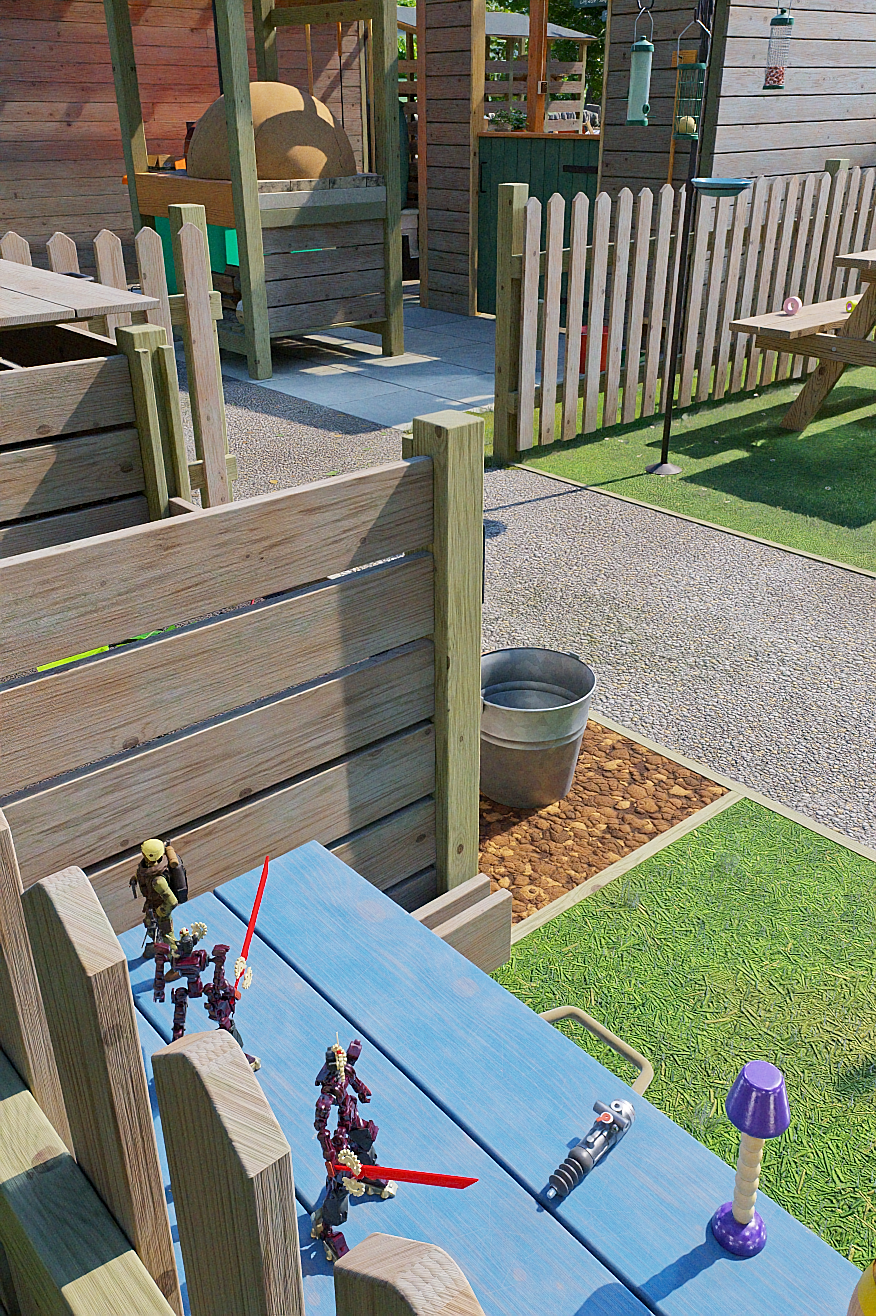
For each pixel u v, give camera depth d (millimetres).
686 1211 887
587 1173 909
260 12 5948
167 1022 1068
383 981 1115
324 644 1419
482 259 6930
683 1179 913
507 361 4040
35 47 7403
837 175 4912
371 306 5829
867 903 1891
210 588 1272
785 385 5296
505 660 2236
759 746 2357
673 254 4377
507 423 4142
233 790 1401
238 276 5592
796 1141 1463
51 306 1967
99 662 1209
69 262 2819
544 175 6358
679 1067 1572
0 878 548
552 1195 887
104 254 2870
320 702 1449
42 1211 540
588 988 1710
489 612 2983
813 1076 1559
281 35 8492
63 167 7764
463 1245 861
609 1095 988
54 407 1955
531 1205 891
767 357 5033
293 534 1325
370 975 1123
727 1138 1466
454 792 1665
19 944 569
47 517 2030
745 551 3379
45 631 1154
